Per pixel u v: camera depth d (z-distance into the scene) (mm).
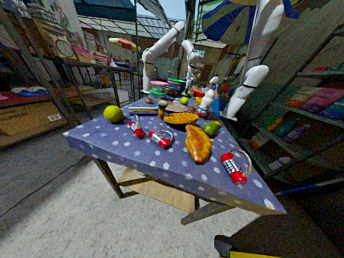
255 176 240
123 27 5275
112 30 6205
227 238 615
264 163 1112
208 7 2024
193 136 268
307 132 971
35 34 953
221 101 1560
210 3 1928
